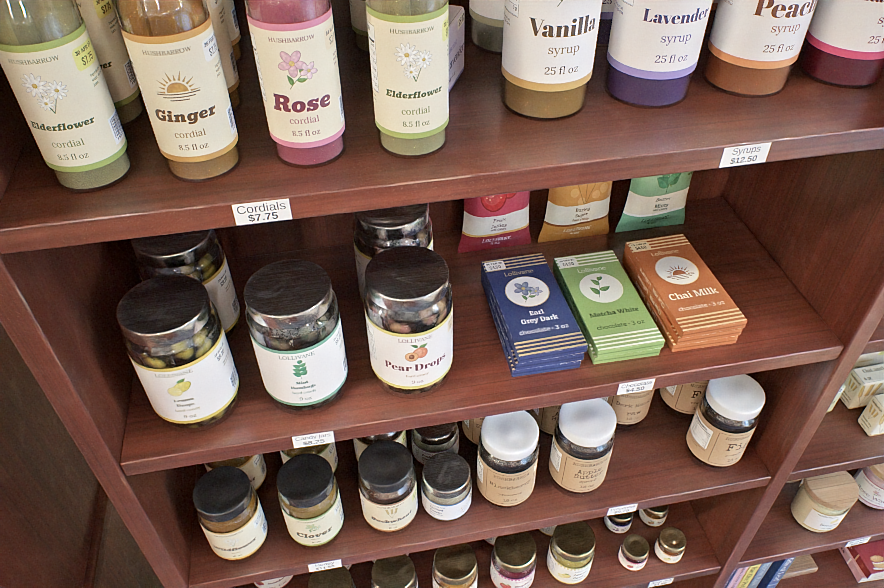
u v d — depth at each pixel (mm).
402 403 730
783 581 1434
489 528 912
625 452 994
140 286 652
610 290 820
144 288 651
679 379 767
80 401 609
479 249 907
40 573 863
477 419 945
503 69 584
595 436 857
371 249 741
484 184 542
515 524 916
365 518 902
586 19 535
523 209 860
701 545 1171
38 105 467
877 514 1211
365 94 624
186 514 896
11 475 826
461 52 631
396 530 899
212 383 671
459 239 923
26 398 890
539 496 945
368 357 776
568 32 535
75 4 510
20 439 860
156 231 513
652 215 909
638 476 966
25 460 865
